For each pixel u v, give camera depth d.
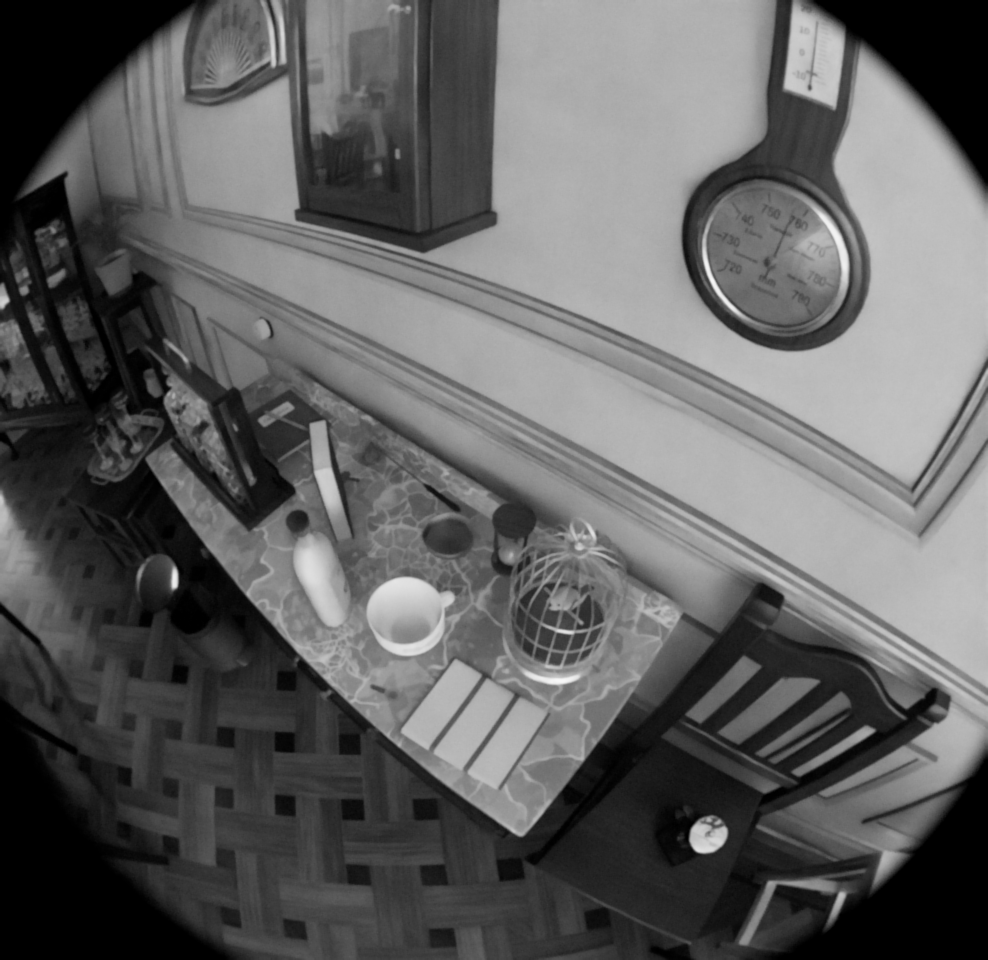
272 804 1.217
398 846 1.178
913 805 0.679
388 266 0.834
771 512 0.637
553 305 0.681
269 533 0.932
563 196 0.566
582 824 0.906
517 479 0.971
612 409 0.726
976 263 0.280
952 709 0.520
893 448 0.461
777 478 0.603
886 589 0.555
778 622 0.735
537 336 0.718
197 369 0.800
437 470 1.001
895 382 0.422
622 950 0.922
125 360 1.710
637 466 0.758
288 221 0.954
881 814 0.789
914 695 0.588
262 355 1.413
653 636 0.817
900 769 0.674
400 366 0.964
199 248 1.354
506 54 0.467
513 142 0.554
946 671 0.505
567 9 0.384
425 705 0.716
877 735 0.605
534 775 0.650
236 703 1.447
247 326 1.407
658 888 0.778
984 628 0.440
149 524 1.545
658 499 0.747
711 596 0.809
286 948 0.848
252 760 1.313
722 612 0.813
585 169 0.524
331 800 1.261
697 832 0.756
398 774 1.351
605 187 0.524
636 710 1.232
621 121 0.455
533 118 0.514
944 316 0.340
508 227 0.646
